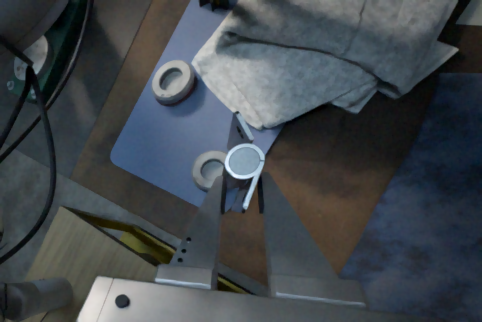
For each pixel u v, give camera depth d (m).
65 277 0.783
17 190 1.991
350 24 0.299
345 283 0.089
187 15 0.459
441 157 0.286
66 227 0.802
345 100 0.323
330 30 0.305
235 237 0.384
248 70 0.371
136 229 1.291
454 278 0.272
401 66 0.287
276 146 0.370
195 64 0.424
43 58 0.575
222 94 0.406
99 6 0.573
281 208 0.131
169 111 0.457
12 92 0.647
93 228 0.750
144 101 0.485
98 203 1.589
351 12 0.305
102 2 0.570
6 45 0.141
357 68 0.307
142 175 0.471
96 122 0.543
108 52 0.546
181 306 0.096
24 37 0.148
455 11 0.293
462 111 0.281
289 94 0.342
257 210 0.373
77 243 0.774
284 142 0.365
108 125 0.526
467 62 0.284
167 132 0.455
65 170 0.573
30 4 0.132
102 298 0.112
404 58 0.286
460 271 0.270
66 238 0.797
